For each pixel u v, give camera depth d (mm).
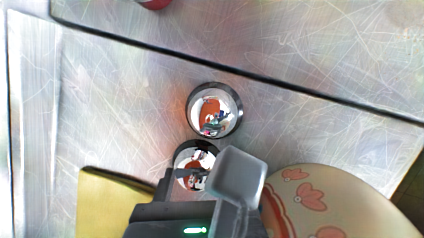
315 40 212
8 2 212
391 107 216
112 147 290
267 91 233
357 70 212
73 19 250
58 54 264
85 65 264
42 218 326
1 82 228
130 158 290
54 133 297
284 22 212
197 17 225
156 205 156
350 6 199
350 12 200
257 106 240
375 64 208
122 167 296
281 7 209
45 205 324
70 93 278
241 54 228
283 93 231
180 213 147
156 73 250
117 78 261
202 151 243
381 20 198
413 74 205
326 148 239
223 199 87
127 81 259
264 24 216
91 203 310
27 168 271
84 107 280
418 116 214
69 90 277
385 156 230
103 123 282
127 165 294
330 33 208
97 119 282
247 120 246
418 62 201
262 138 249
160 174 288
